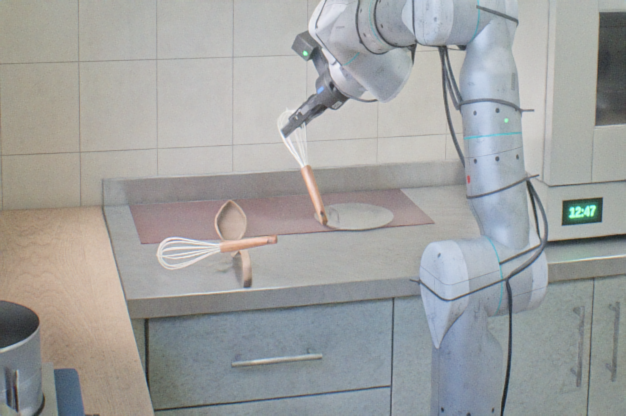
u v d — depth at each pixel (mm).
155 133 3183
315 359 2657
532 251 2103
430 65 3389
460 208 3218
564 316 2878
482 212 2109
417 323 2767
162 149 3193
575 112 2898
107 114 3141
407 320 2759
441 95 3408
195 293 2588
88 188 3146
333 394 2725
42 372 1810
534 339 2861
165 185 3185
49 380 1785
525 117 3023
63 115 3107
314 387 2710
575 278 2853
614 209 2964
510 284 2070
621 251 2910
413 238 2976
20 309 1764
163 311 2569
